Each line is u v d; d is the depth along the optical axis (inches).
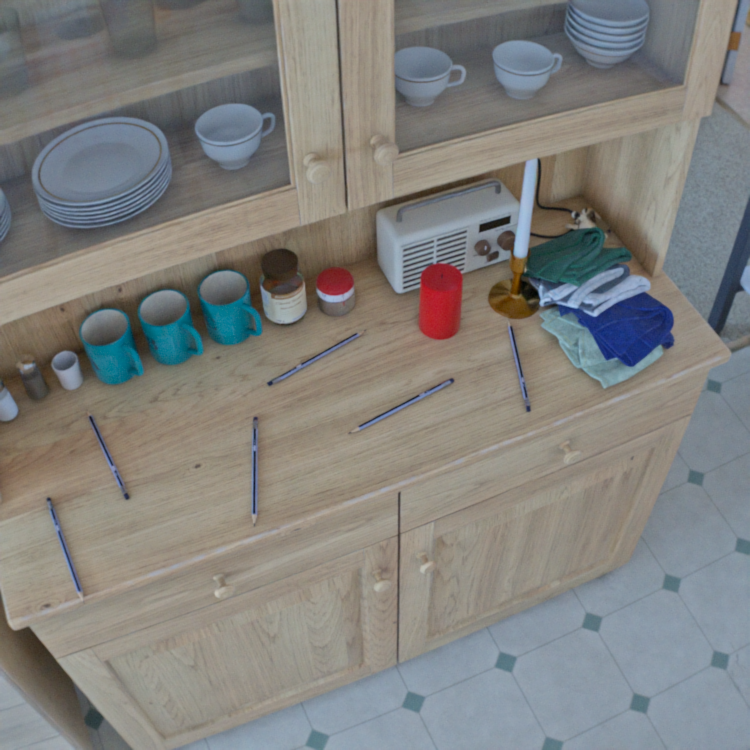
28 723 58.13
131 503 51.89
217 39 38.94
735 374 100.01
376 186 44.88
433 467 53.10
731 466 92.46
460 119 49.09
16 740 59.47
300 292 58.14
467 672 79.86
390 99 41.17
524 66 50.86
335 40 37.59
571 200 67.27
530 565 71.99
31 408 56.23
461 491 57.80
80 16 41.18
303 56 37.57
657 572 85.31
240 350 58.79
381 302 61.10
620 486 67.98
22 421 55.61
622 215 63.08
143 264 42.47
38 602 47.96
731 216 116.57
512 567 70.72
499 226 59.95
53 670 68.36
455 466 53.50
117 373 56.34
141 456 53.89
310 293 61.73
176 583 52.26
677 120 49.91
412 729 76.68
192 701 65.92
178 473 53.13
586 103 50.10
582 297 57.61
